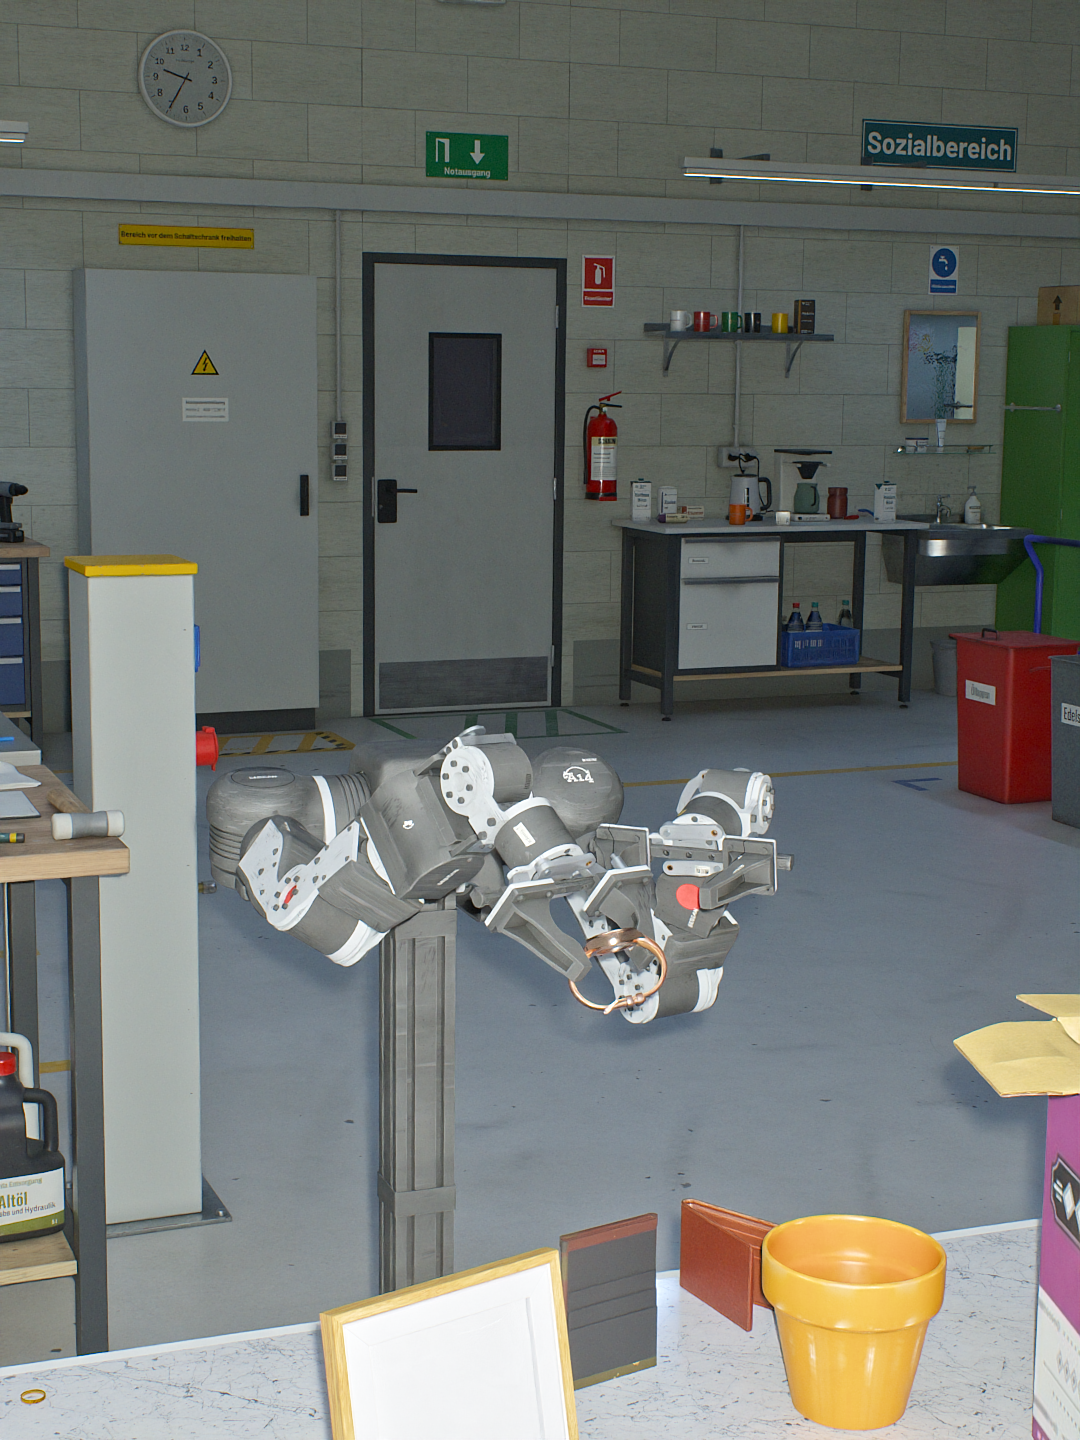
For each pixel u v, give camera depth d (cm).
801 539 1081.8
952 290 1100.3
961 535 1072.1
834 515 1071.5
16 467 940.2
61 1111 475.2
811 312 1057.8
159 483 934.4
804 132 1056.3
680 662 1013.6
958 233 1092.7
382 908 181.3
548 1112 477.9
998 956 610.7
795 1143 460.6
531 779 175.3
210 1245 403.7
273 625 963.0
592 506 1044.5
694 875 185.8
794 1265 174.4
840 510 1070.8
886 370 1093.4
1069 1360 158.1
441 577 1022.4
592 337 1031.2
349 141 973.1
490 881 208.7
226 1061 510.5
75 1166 342.8
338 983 576.2
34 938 396.1
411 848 177.0
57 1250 348.5
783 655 1051.8
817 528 1024.2
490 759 173.2
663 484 1056.8
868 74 1064.4
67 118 926.1
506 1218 418.0
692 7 1024.7
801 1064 513.2
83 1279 344.6
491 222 1003.7
